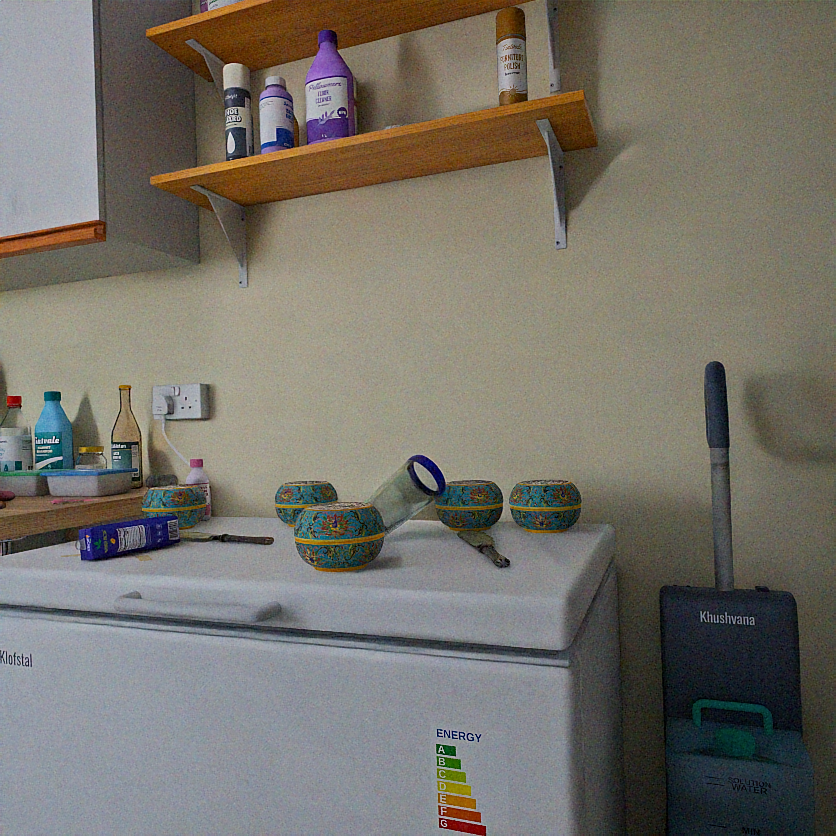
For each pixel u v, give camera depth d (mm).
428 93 1499
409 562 970
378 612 814
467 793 780
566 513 1162
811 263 1240
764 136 1266
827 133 1230
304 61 1608
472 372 1466
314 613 845
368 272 1552
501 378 1444
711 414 1115
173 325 1745
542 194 1412
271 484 1644
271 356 1643
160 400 1687
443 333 1489
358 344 1561
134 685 950
